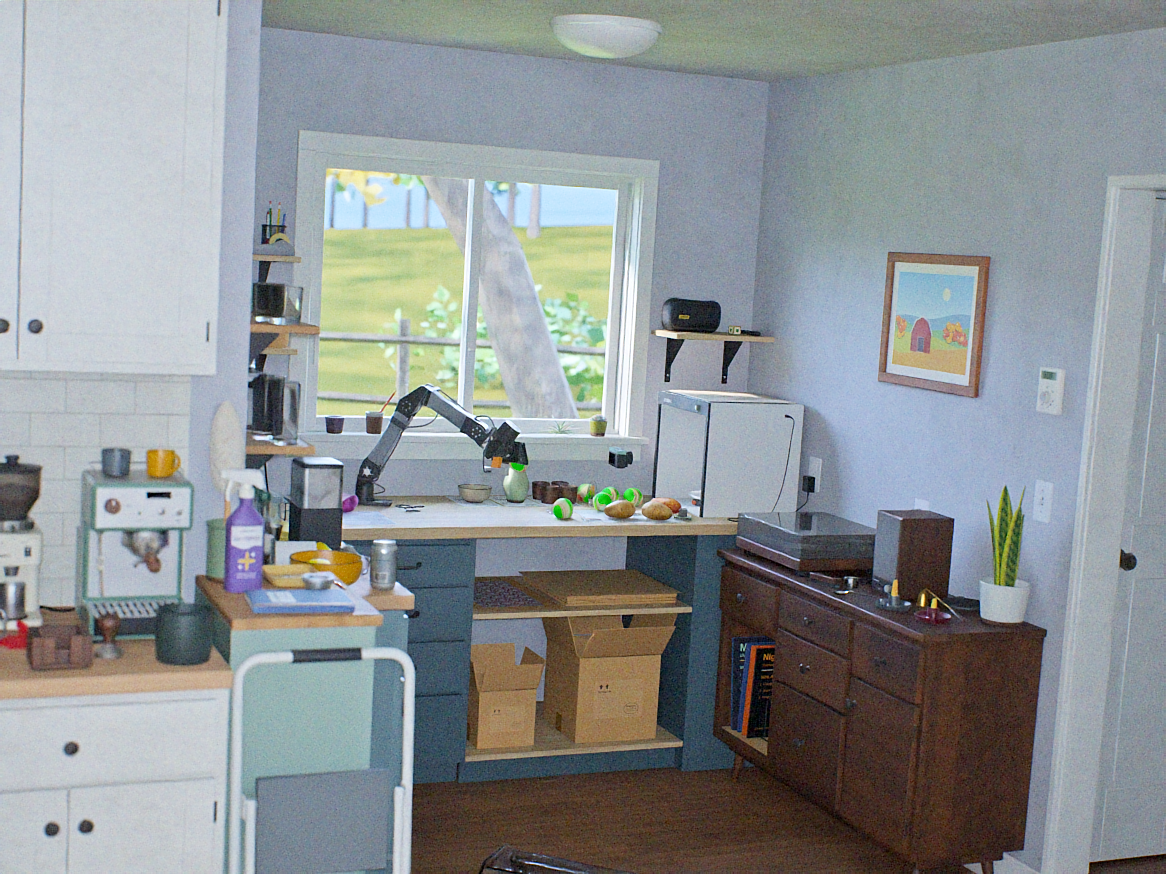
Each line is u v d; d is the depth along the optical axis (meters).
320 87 5.490
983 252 4.926
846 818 4.854
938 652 4.493
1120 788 5.035
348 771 3.503
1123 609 4.945
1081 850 4.635
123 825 3.245
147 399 3.724
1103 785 5.005
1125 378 4.476
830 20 4.476
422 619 5.237
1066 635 4.536
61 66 3.266
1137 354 4.488
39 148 3.262
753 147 6.146
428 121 5.649
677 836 5.068
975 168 4.966
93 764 3.198
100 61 3.293
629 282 6.061
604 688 5.602
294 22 5.225
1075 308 4.543
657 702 5.690
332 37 5.484
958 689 4.535
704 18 4.584
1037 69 4.703
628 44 4.699
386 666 4.095
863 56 5.208
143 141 3.345
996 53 4.878
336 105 5.518
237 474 3.612
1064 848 4.610
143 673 3.203
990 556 4.880
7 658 3.251
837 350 5.675
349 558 4.189
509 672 5.434
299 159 5.476
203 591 3.699
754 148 6.148
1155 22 4.169
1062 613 4.580
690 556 5.650
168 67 3.345
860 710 4.753
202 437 3.794
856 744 4.771
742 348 6.239
